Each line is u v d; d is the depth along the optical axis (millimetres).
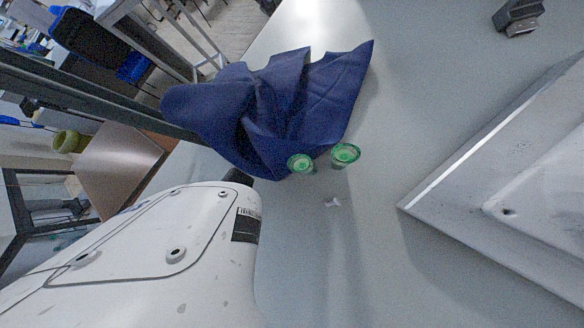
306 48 141
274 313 106
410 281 86
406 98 106
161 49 1452
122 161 482
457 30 104
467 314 76
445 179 79
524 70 88
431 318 80
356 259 96
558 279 61
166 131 84
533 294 70
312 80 129
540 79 82
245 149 130
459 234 73
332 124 112
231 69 144
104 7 812
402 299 85
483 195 73
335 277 98
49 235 1438
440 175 81
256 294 113
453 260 82
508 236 67
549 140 69
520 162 71
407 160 98
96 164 534
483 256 78
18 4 830
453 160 84
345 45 131
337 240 102
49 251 1321
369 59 110
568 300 61
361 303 91
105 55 1026
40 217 1557
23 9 852
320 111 119
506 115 79
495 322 72
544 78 80
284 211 119
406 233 91
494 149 75
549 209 62
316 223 109
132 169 454
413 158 97
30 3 835
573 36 84
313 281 102
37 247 1312
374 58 120
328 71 125
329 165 114
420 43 111
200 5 1991
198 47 1074
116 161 494
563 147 64
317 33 144
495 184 72
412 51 111
